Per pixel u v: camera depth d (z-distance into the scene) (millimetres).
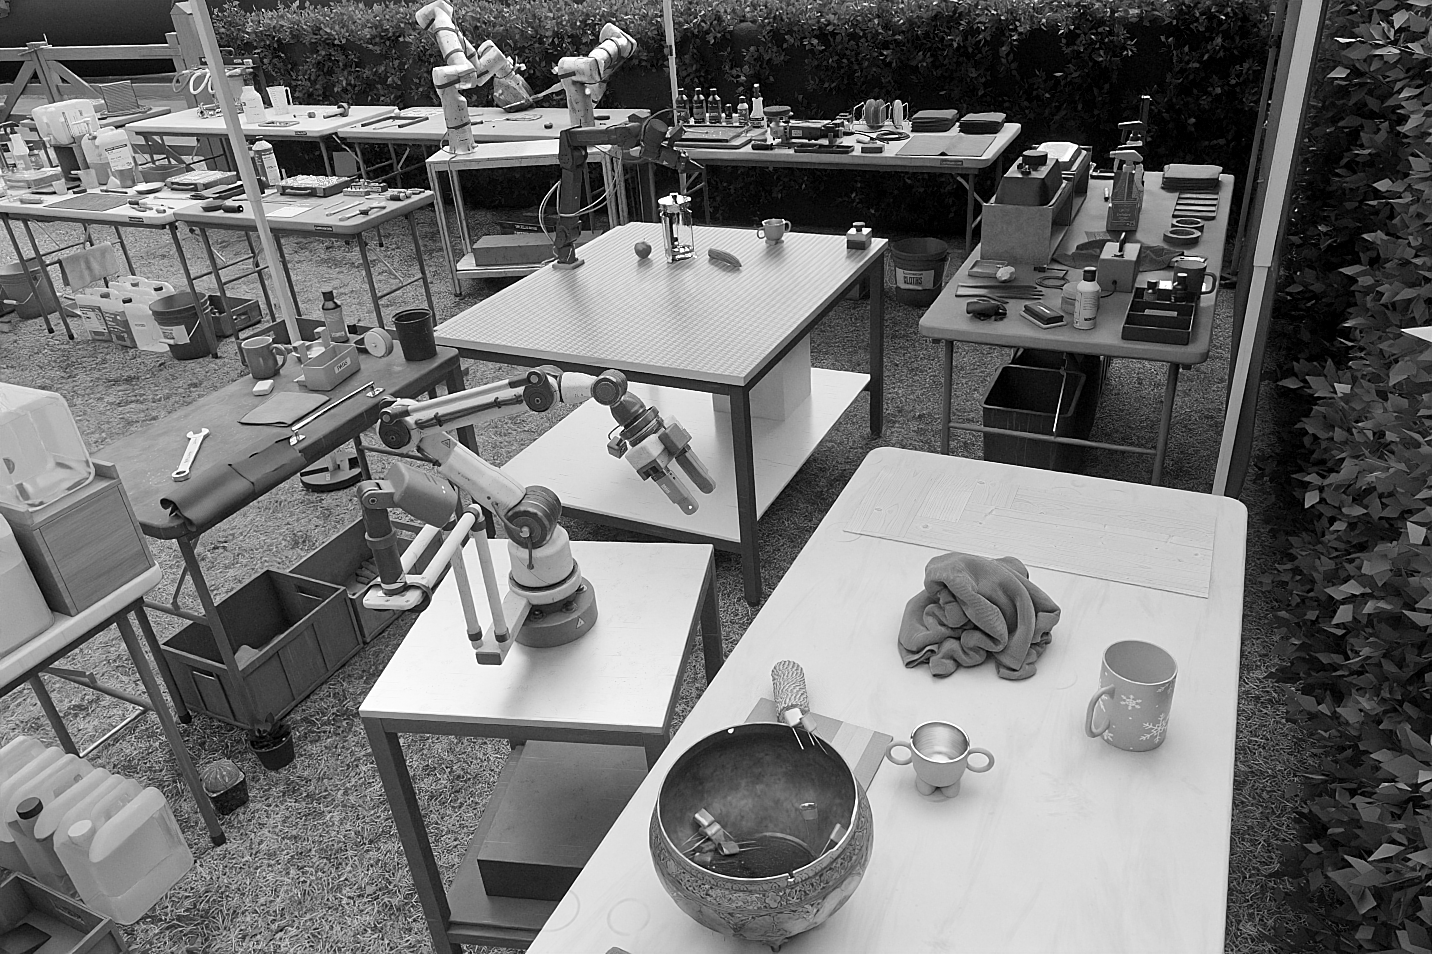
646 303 3141
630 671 1643
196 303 4914
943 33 5337
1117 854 1272
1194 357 2555
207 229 7312
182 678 2697
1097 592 1733
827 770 1271
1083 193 3792
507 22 6519
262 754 2507
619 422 1540
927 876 1264
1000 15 5205
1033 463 3157
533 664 1676
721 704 1560
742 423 2698
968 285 3050
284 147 7783
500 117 6184
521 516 1632
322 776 2518
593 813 1937
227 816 2425
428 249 6478
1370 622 1715
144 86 7889
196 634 2761
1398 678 1481
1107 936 1176
